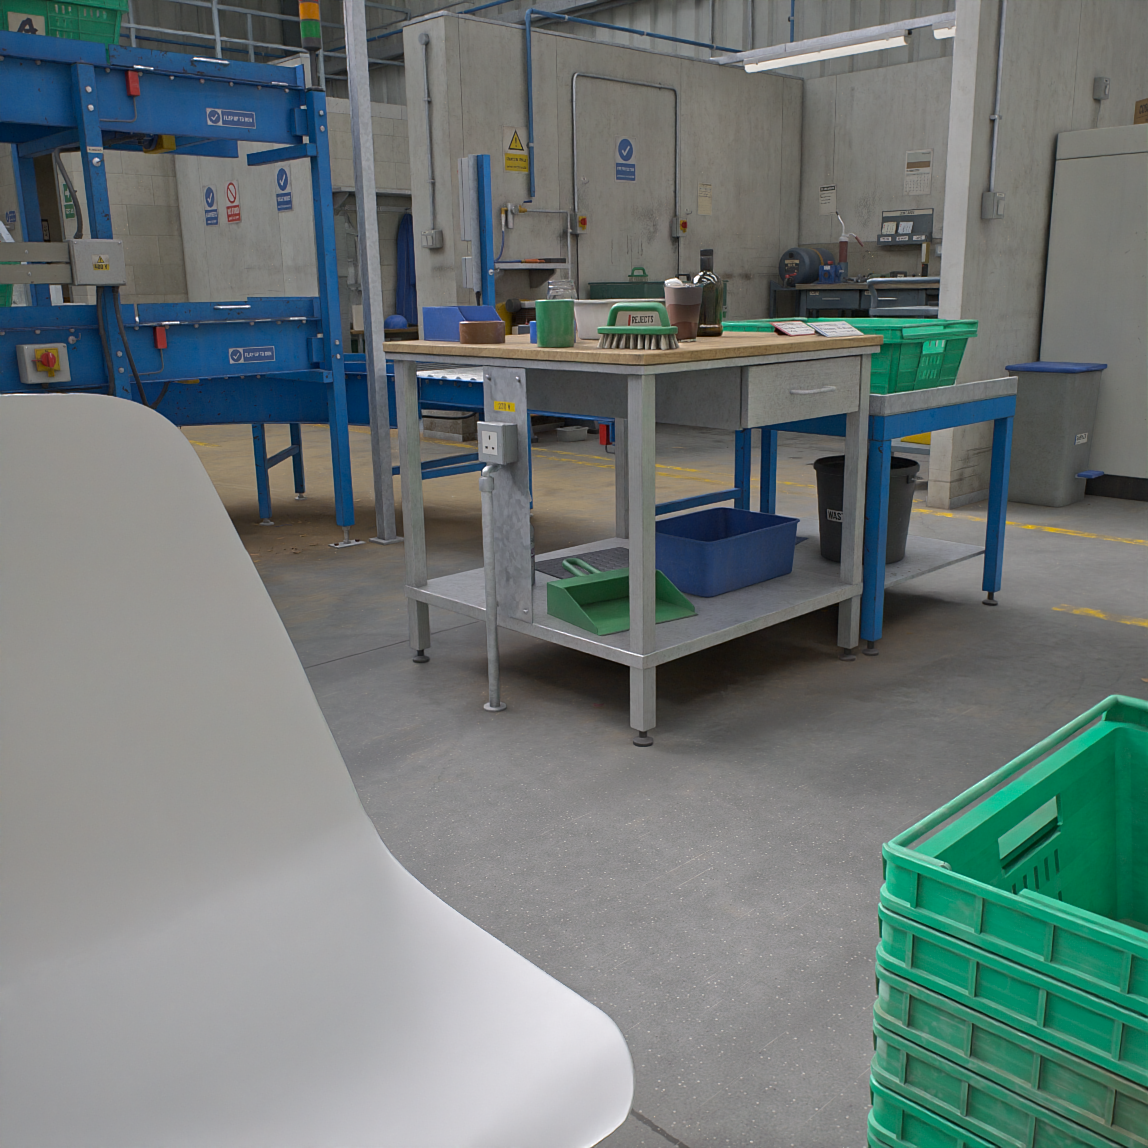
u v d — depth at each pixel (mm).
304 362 4053
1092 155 4683
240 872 916
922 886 744
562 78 7035
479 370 4262
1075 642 2970
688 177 7960
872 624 2864
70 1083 729
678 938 1660
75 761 866
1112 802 1007
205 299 9027
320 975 823
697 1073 1376
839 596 2756
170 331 3699
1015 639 3003
